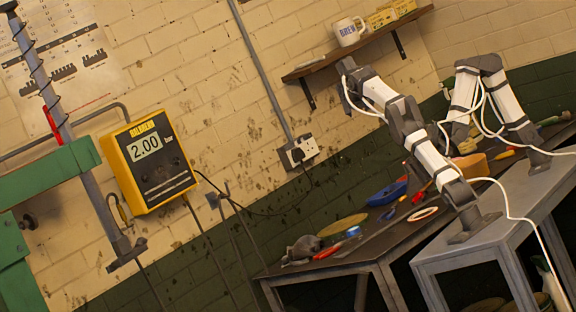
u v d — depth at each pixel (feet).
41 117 13.931
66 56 14.247
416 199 15.459
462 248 12.581
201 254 14.916
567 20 16.088
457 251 12.611
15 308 12.831
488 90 14.318
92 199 13.486
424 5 17.489
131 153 14.227
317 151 16.046
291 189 15.892
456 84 14.180
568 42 16.200
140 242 13.747
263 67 15.944
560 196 13.478
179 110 15.065
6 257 12.808
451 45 17.442
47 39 14.138
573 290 15.257
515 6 16.520
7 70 13.779
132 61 14.780
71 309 13.783
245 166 15.517
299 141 15.895
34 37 14.044
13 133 13.712
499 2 16.659
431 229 14.332
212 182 15.181
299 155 15.753
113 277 14.158
